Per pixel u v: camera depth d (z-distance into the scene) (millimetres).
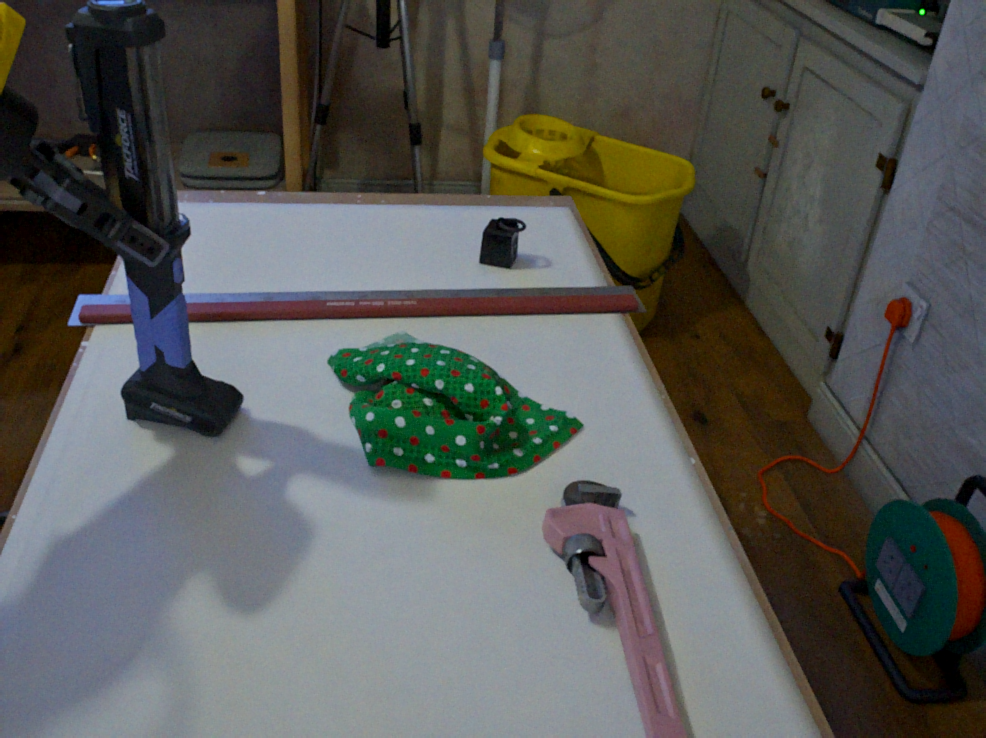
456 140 2927
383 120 2864
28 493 749
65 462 782
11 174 642
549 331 1011
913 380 1828
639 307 1065
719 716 620
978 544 1500
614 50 2838
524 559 726
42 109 2720
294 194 1259
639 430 875
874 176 1961
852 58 2079
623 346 996
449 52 2780
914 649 1547
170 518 736
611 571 691
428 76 2810
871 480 1945
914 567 1537
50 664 617
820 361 2195
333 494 773
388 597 685
